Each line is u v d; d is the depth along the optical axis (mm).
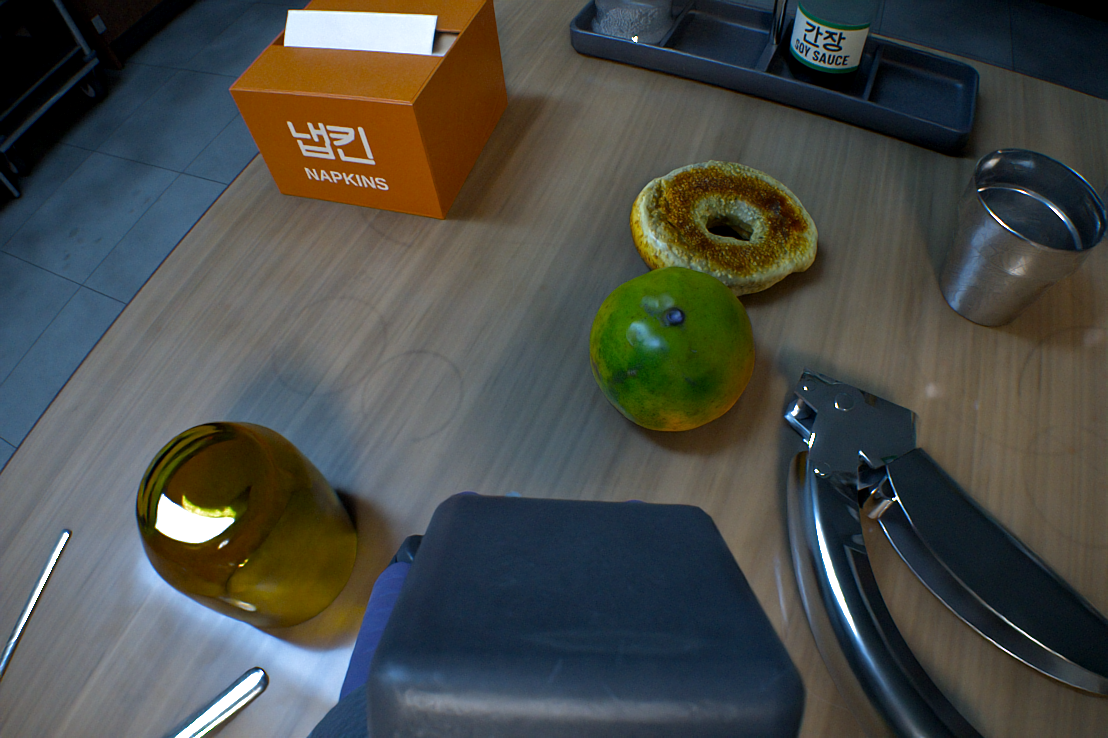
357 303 399
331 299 402
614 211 421
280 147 414
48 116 1922
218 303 409
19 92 1637
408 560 138
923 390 340
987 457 317
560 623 50
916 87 464
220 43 2014
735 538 309
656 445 337
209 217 452
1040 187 333
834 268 386
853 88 466
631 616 52
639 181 434
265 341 390
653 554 63
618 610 52
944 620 279
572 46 511
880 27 1790
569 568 59
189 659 295
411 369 371
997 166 332
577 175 441
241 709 282
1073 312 357
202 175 1656
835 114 449
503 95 474
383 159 397
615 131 462
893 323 363
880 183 420
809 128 452
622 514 72
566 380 360
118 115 1863
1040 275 302
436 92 375
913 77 471
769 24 503
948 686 264
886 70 476
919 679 235
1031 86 469
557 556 62
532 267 402
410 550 140
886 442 293
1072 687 256
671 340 293
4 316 1467
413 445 347
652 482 327
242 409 366
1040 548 290
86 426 369
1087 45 1728
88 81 1847
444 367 370
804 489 286
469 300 393
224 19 2102
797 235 372
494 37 433
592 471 332
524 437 345
